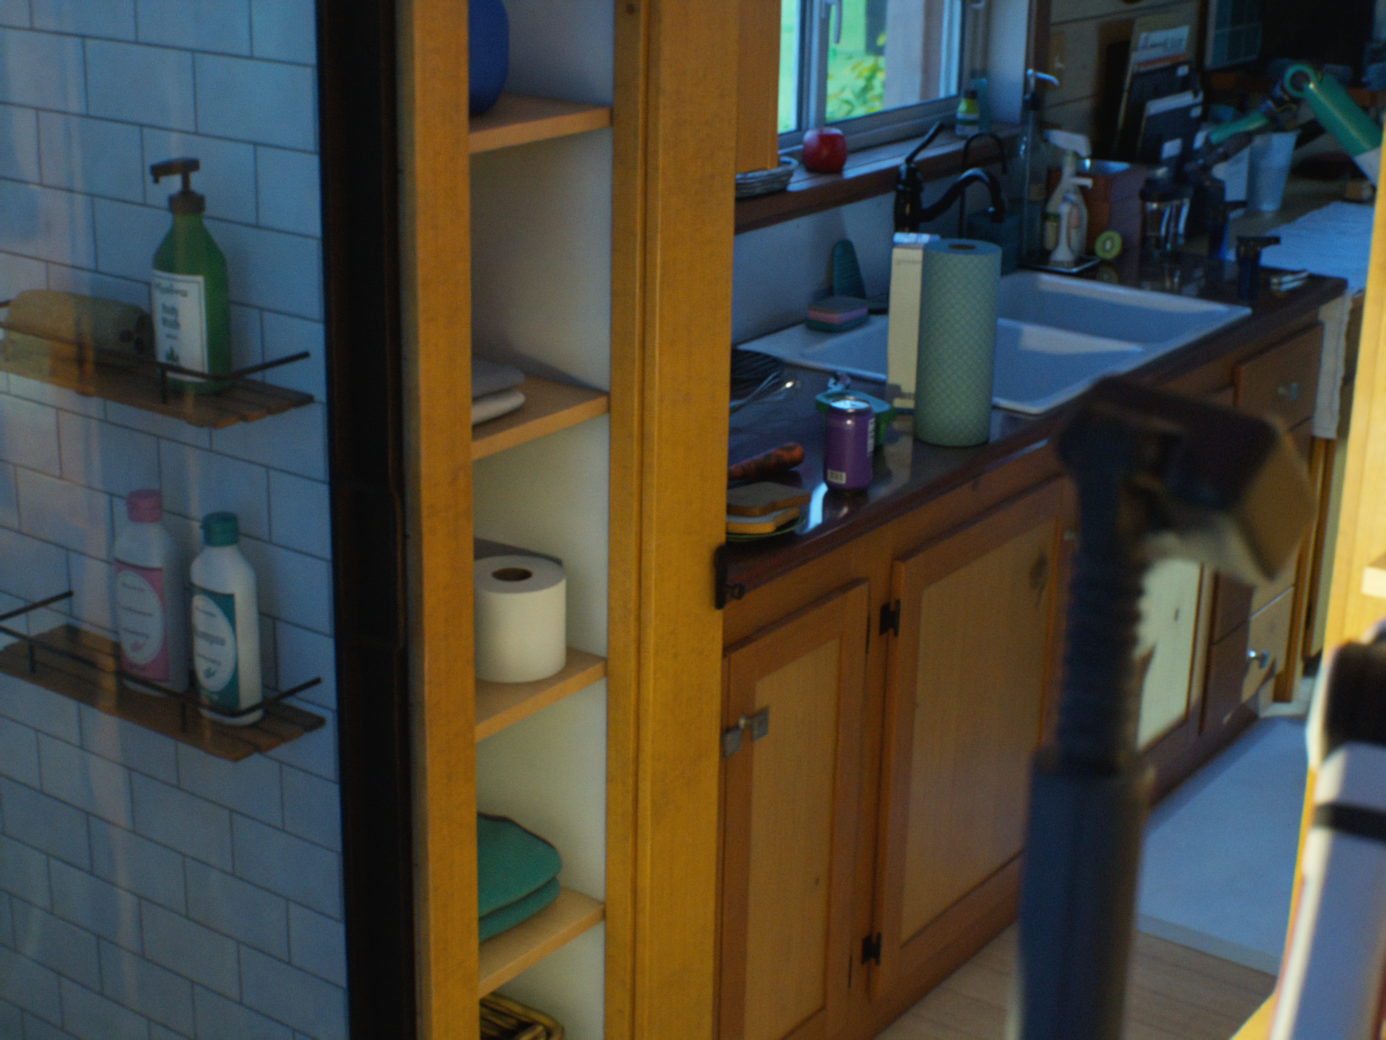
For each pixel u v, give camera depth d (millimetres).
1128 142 4662
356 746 2084
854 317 3801
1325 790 1076
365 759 2101
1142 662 3934
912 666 3195
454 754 2104
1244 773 4293
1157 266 4359
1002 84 4421
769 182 3670
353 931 2136
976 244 3191
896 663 3159
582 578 2355
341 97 1893
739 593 2370
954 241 3206
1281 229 4881
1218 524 914
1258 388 4107
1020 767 3596
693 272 2240
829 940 3166
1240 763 4335
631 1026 2475
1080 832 952
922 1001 3510
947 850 3436
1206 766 4344
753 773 2905
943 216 4234
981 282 3138
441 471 2005
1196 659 4133
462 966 2184
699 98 2187
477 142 2017
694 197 2215
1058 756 973
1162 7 4853
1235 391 4041
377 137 1892
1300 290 4197
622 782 2379
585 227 2234
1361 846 1055
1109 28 4659
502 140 2045
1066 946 970
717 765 2474
